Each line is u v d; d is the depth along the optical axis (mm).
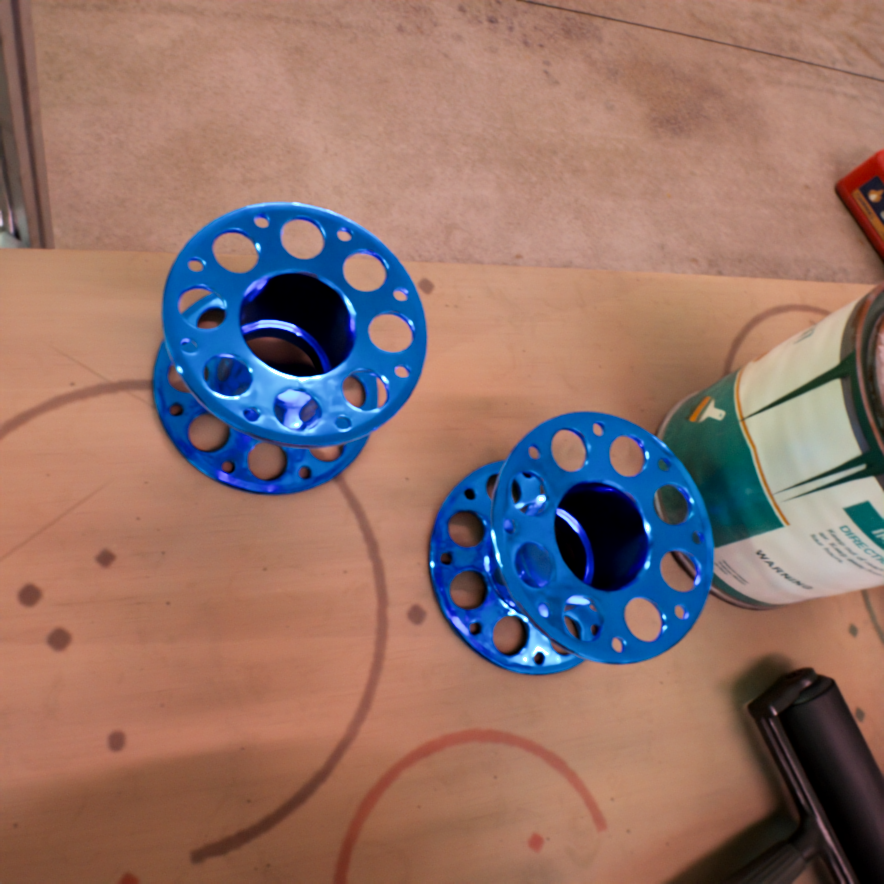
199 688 279
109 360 306
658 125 1573
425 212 1306
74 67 1177
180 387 312
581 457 365
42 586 273
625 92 1572
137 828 258
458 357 360
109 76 1192
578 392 376
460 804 296
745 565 333
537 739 314
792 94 1769
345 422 326
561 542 347
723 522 330
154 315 318
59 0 1206
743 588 347
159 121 1195
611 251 1416
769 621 370
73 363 301
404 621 312
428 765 297
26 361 295
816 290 458
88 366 303
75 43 1191
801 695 336
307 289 293
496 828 297
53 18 1192
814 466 283
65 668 267
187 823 264
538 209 1391
